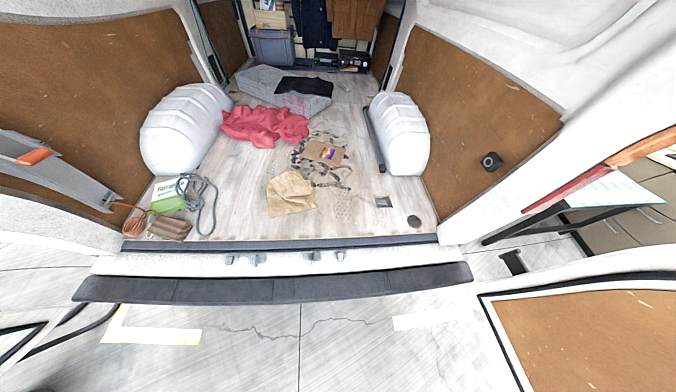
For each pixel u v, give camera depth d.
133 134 0.643
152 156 0.691
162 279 0.557
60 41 0.416
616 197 0.902
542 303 0.384
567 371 0.326
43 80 0.389
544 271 0.388
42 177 0.352
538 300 0.394
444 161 0.756
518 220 1.586
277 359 0.842
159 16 0.710
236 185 0.766
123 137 0.602
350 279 0.643
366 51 1.935
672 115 0.200
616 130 0.240
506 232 1.176
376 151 0.974
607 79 0.256
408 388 0.814
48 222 0.376
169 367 0.743
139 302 0.512
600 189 0.929
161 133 0.687
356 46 1.842
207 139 0.877
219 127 0.983
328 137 1.045
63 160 0.424
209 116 0.897
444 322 1.024
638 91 0.215
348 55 1.699
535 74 0.383
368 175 0.890
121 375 0.690
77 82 0.449
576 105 0.308
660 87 0.201
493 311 0.532
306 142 0.996
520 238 1.460
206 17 1.083
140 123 0.672
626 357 0.254
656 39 0.213
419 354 0.913
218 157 0.857
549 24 0.355
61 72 0.417
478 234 0.636
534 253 1.377
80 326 0.769
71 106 0.439
